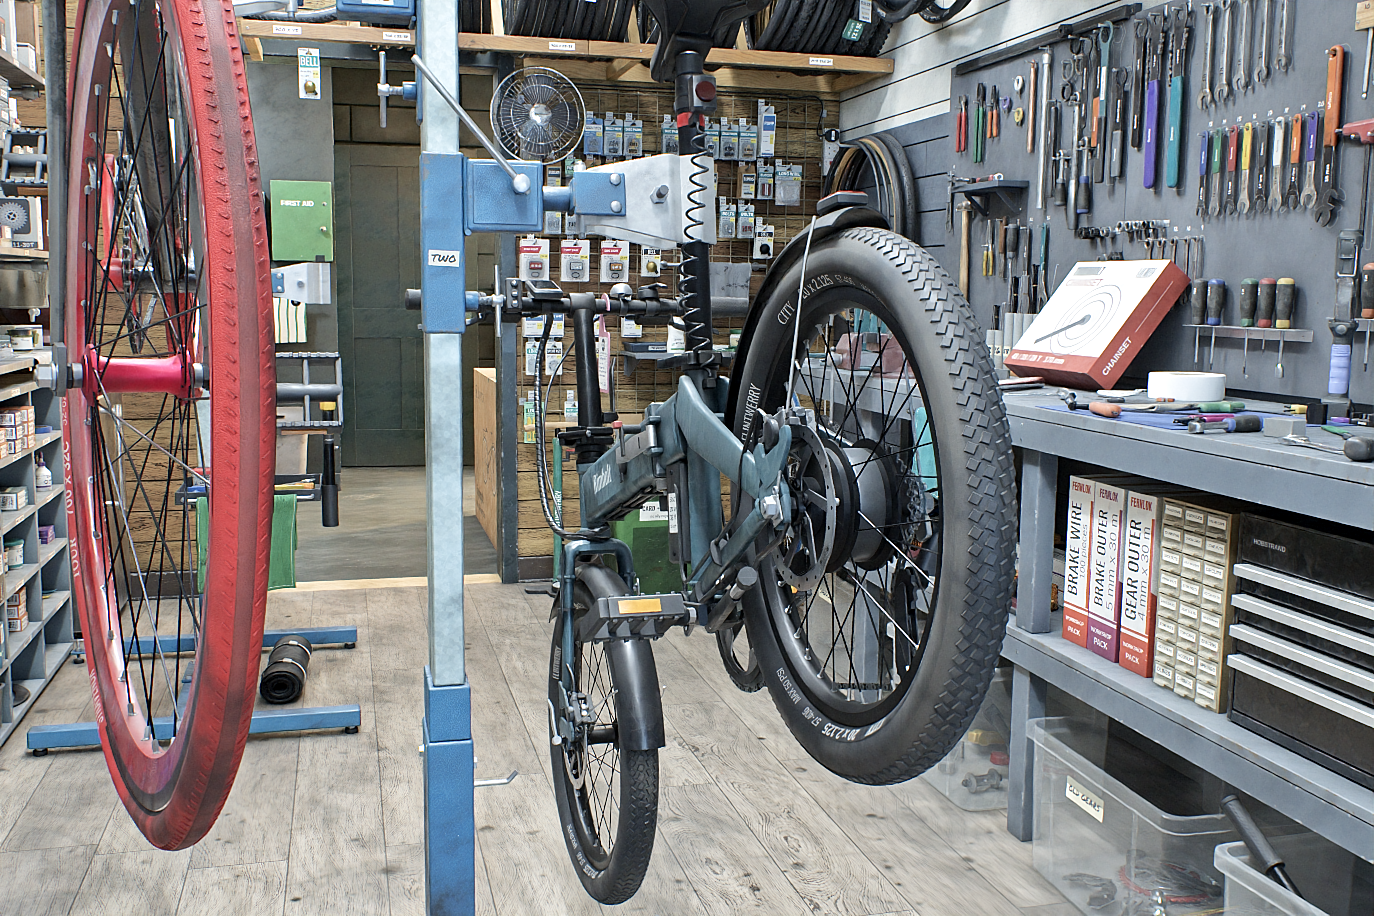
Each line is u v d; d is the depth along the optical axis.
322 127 7.070
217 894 2.478
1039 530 2.670
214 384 0.686
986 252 3.975
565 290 5.022
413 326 8.239
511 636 4.329
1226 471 2.049
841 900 2.484
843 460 1.214
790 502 1.222
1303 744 1.989
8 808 2.870
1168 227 3.125
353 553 5.636
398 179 8.104
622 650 1.933
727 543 1.395
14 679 3.658
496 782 1.720
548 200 1.598
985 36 4.025
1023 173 3.782
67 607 4.030
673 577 4.917
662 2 1.614
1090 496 2.560
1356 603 1.847
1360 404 2.573
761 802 2.953
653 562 4.881
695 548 1.622
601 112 4.929
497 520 5.214
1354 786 1.879
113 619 1.145
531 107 4.690
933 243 4.412
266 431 0.696
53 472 3.969
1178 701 2.262
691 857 2.664
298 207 6.968
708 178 1.645
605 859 2.061
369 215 8.113
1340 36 2.576
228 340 0.681
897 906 2.462
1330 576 1.925
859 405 3.504
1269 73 2.774
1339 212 2.589
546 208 1.605
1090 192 3.447
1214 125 2.952
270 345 0.694
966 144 4.122
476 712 3.554
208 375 0.994
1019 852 2.706
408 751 3.250
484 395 6.059
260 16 4.168
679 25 1.628
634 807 1.902
